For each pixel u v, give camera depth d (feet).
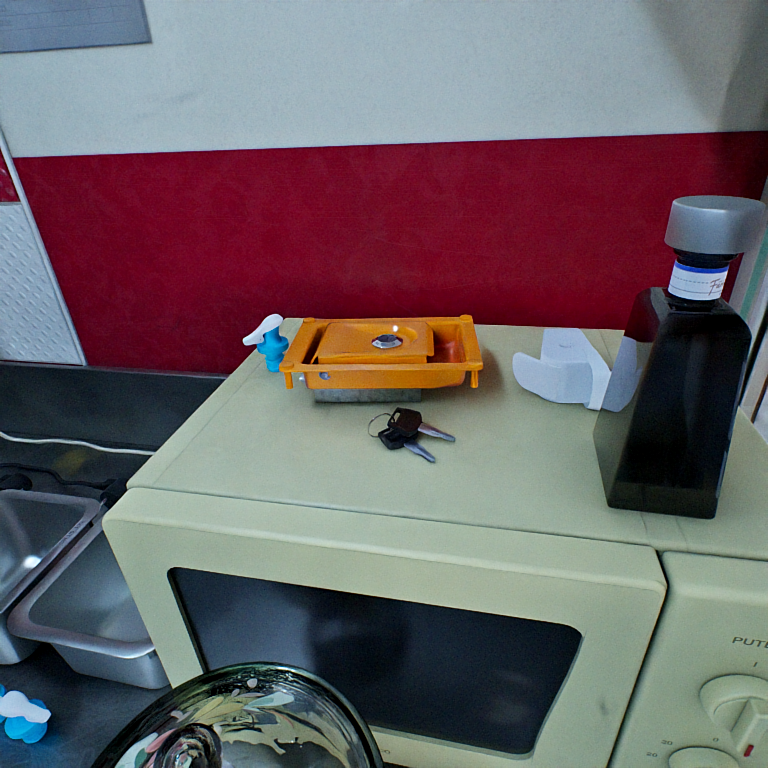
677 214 0.834
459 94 1.751
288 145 1.950
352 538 1.002
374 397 1.433
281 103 1.882
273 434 1.334
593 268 1.936
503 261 1.993
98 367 2.675
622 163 1.746
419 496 1.099
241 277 2.264
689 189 1.743
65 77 1.997
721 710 0.934
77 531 1.827
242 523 1.053
